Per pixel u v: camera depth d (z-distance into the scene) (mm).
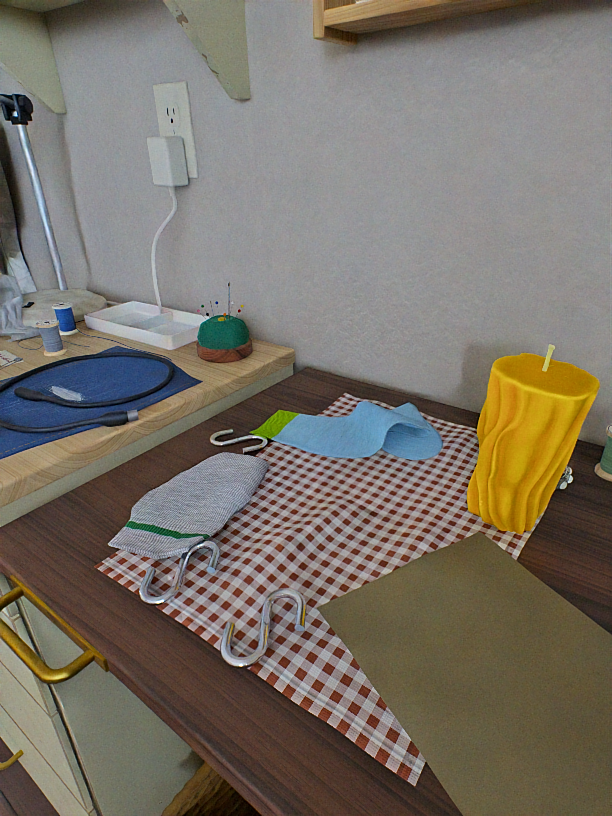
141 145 793
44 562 387
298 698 286
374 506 434
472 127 503
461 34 480
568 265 498
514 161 492
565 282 505
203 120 701
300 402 617
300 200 655
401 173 562
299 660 304
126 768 684
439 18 477
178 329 793
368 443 519
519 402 341
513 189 502
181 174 737
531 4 442
